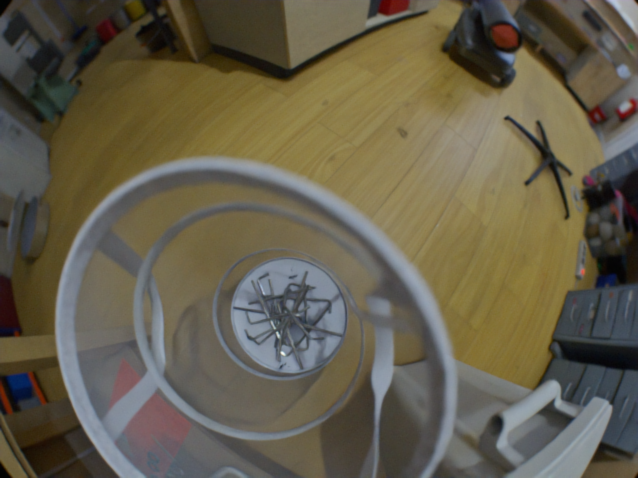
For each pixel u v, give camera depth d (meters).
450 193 0.724
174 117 0.781
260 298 0.604
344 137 0.757
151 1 0.471
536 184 0.759
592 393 0.234
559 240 0.703
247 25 0.584
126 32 1.177
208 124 0.767
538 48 1.140
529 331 0.617
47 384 0.425
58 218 0.671
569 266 0.677
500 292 0.652
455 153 0.762
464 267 0.669
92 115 0.829
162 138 0.757
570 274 0.668
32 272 0.587
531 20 0.950
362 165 0.734
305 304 0.617
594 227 0.637
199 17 0.627
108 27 0.972
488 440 0.139
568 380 0.396
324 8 0.540
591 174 0.796
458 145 0.772
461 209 0.712
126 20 1.120
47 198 0.698
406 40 0.942
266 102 0.790
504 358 0.598
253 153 0.737
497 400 0.242
